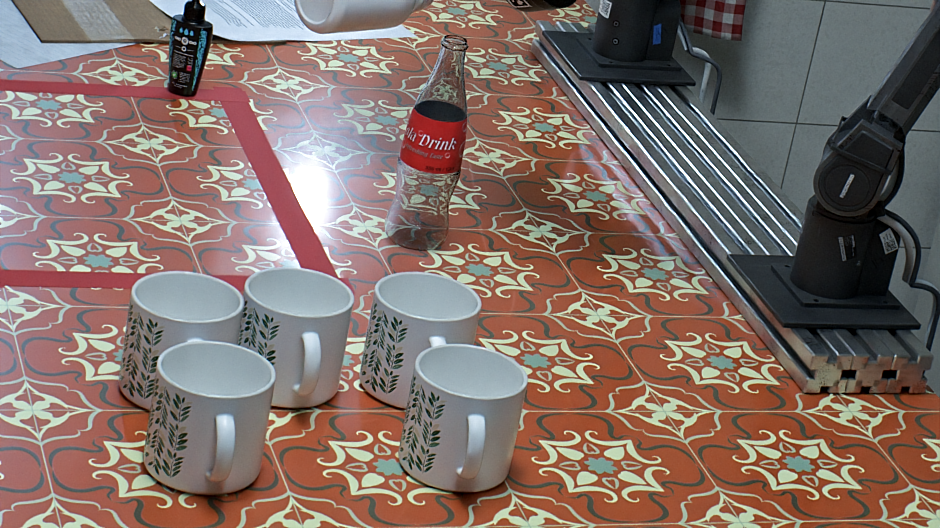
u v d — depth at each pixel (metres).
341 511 1.845
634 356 2.181
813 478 2.029
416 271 2.263
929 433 2.144
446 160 2.272
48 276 2.117
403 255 2.290
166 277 1.975
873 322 2.231
